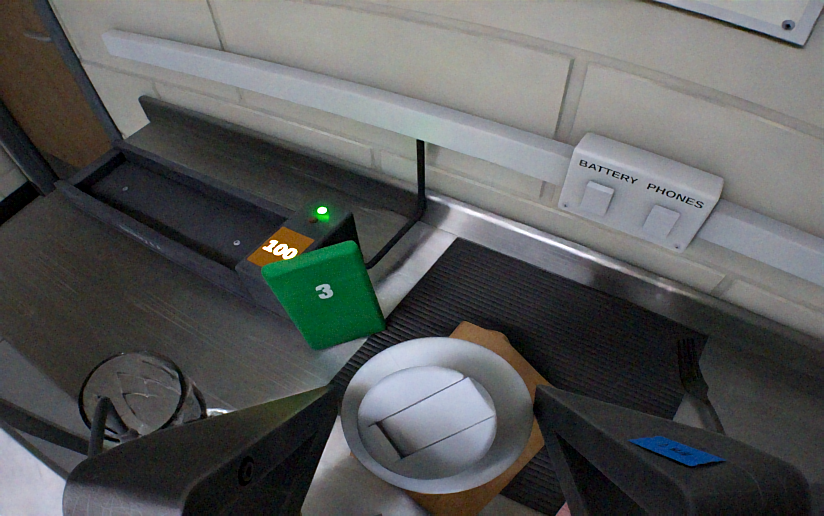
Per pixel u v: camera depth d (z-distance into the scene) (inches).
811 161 13.31
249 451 3.36
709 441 3.15
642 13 12.69
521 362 19.18
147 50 24.80
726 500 2.40
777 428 18.38
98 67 31.17
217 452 3.17
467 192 23.22
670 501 2.59
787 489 2.40
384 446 4.45
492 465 5.12
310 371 20.98
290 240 20.66
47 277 24.34
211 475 2.83
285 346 21.73
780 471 2.51
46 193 74.19
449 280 23.46
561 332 21.61
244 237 25.02
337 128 24.11
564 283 23.18
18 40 41.39
